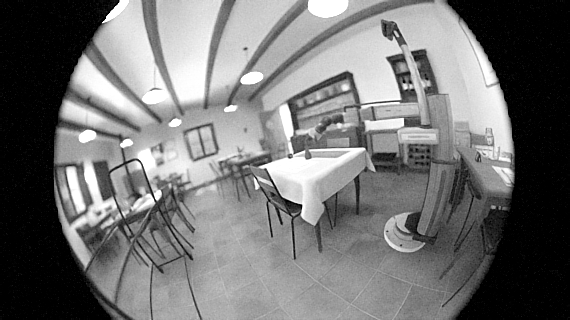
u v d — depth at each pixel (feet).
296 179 2.675
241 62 7.686
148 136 10.212
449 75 1.836
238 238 4.620
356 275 2.137
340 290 1.909
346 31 5.081
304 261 3.085
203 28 3.160
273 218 5.613
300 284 2.374
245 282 2.611
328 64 8.303
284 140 17.480
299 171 3.159
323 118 2.539
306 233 4.231
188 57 4.736
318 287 2.170
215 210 7.452
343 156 3.475
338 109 8.829
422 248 1.730
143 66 2.980
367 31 4.528
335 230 3.960
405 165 6.317
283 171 3.488
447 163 1.197
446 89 2.444
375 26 3.854
